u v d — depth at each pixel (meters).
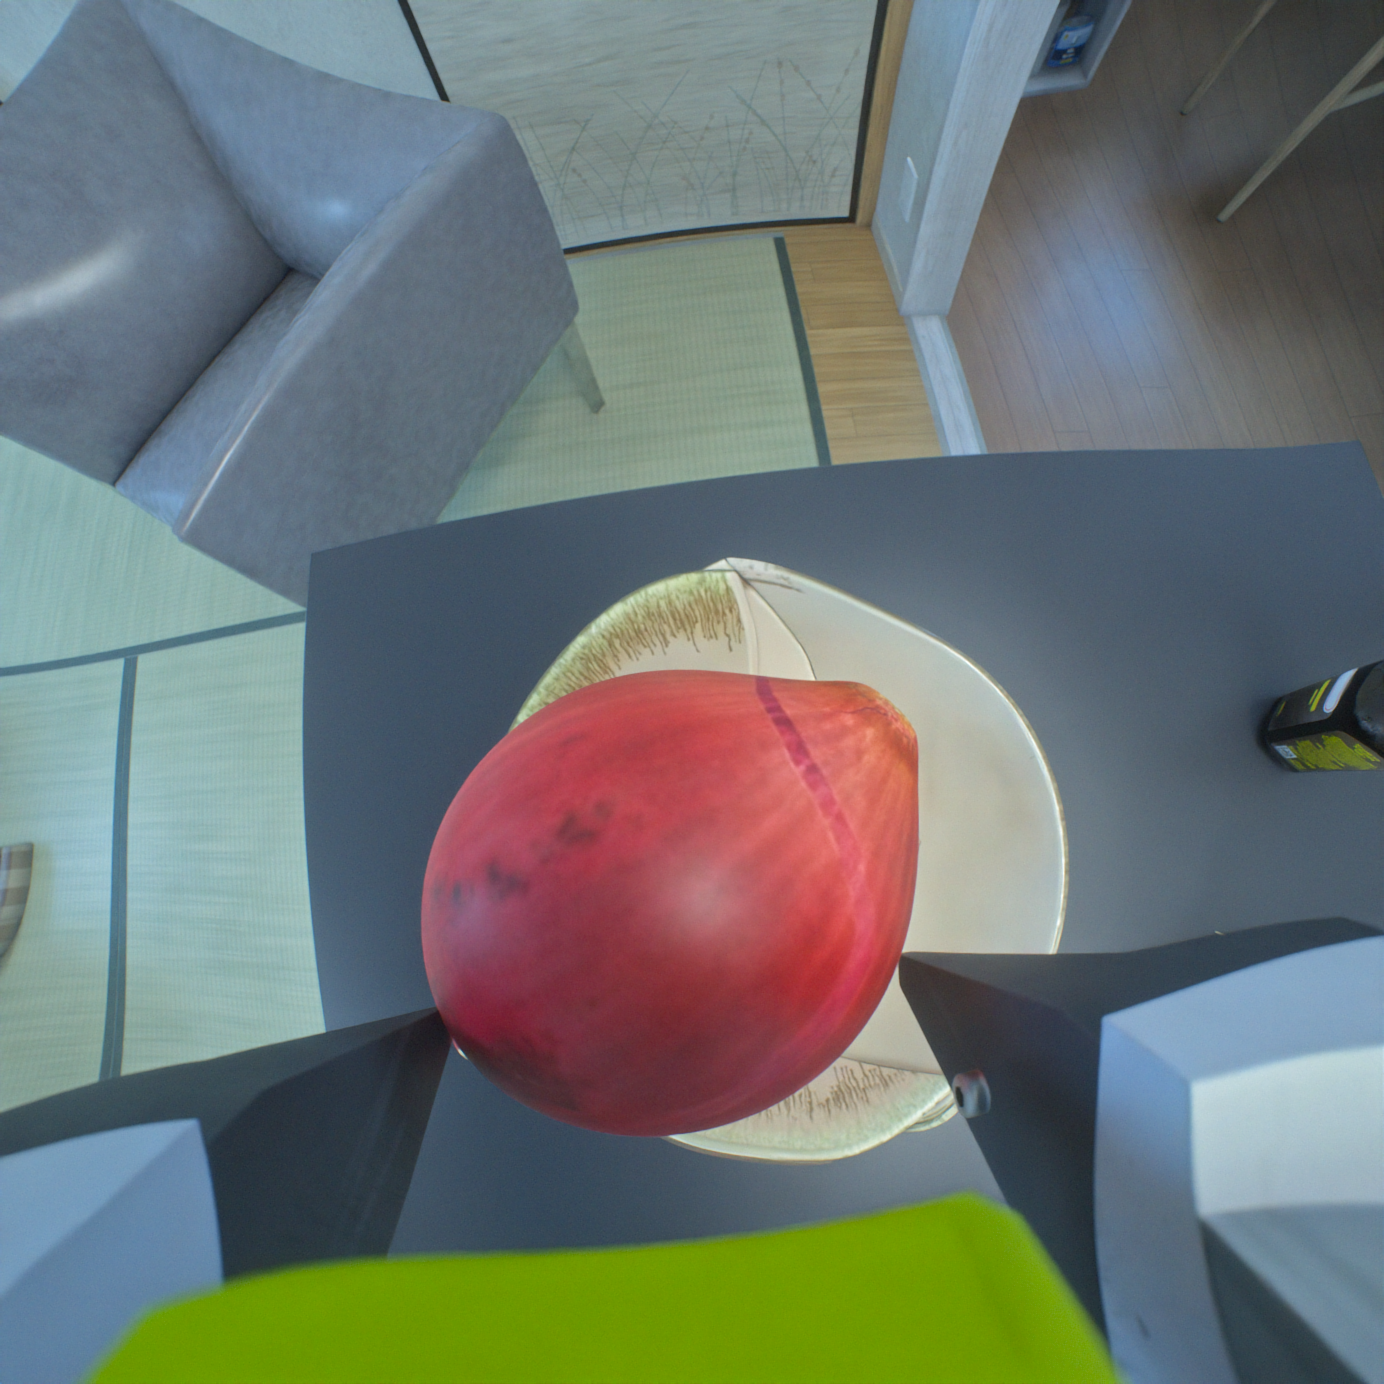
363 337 0.700
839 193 1.355
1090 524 0.337
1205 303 1.346
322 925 0.329
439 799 0.338
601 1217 0.288
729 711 0.085
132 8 0.790
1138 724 0.315
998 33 0.768
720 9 0.942
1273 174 1.403
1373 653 0.308
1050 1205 0.054
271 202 0.827
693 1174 0.290
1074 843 0.307
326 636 0.361
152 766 1.335
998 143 0.918
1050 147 1.479
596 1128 0.081
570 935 0.070
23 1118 0.051
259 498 0.679
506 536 0.363
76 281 0.784
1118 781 0.310
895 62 1.027
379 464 0.846
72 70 0.774
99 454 0.920
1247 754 0.305
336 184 0.769
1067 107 1.504
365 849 0.336
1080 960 0.070
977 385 1.338
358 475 0.818
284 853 1.265
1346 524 0.324
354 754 0.346
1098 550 0.334
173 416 0.952
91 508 1.514
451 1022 0.085
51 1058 1.218
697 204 1.377
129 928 1.263
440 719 0.346
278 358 0.631
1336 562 0.320
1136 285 1.369
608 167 1.242
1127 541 0.334
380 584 0.364
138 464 0.962
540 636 0.350
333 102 0.731
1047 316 1.365
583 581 0.353
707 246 1.471
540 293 0.966
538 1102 0.080
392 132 0.721
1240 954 0.054
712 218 1.426
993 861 0.276
